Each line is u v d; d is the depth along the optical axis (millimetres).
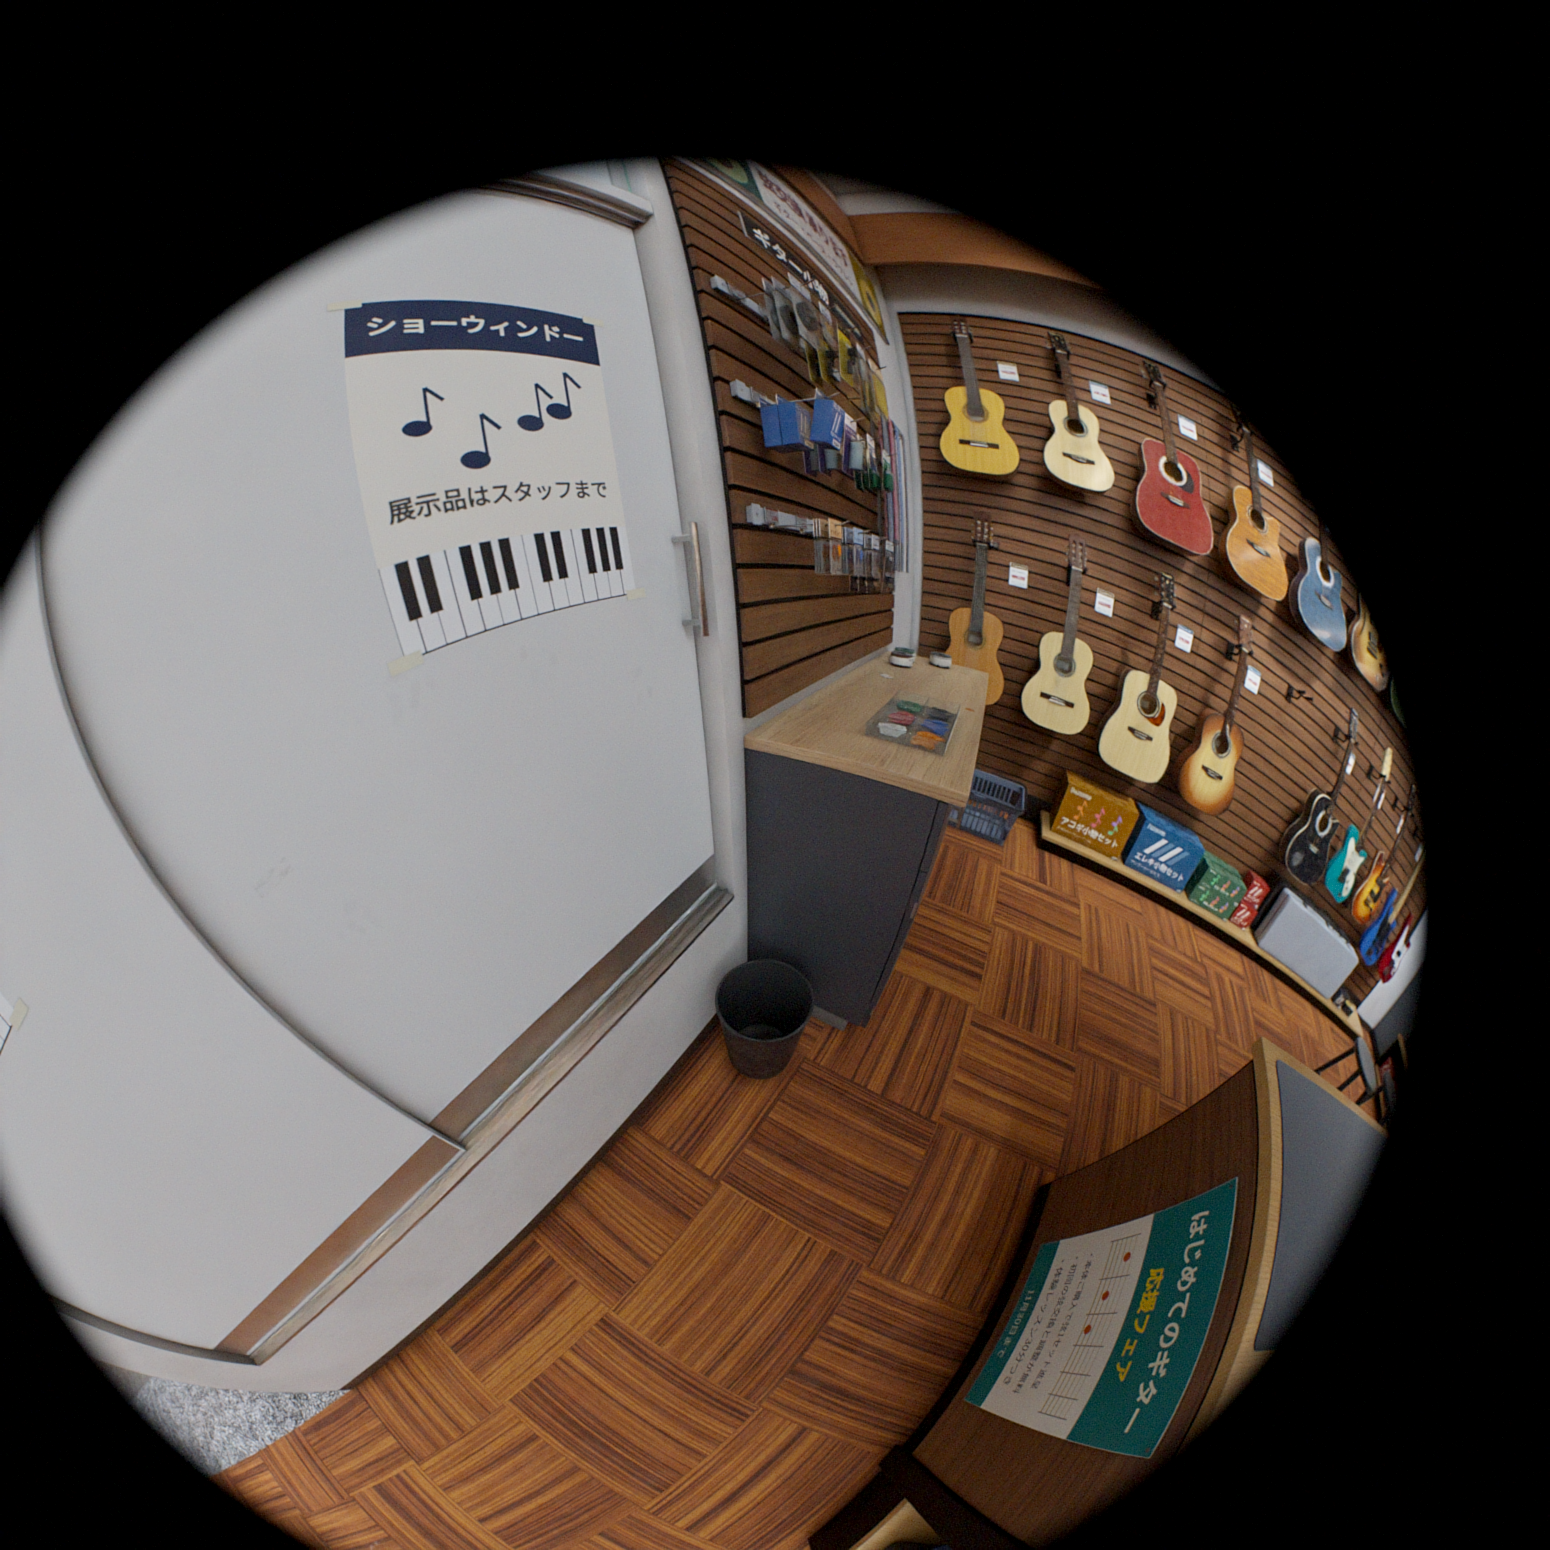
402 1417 354
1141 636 885
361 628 279
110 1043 128
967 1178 808
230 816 241
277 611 202
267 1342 221
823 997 1175
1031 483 792
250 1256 255
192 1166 204
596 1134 944
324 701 283
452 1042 565
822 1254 759
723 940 1104
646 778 712
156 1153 160
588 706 554
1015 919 1419
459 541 306
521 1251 818
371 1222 464
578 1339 639
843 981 1076
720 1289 730
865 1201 839
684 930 986
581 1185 961
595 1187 956
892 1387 443
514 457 283
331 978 382
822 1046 1194
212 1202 219
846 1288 680
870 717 854
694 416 359
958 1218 737
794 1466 319
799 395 437
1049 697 1323
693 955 994
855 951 982
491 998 605
